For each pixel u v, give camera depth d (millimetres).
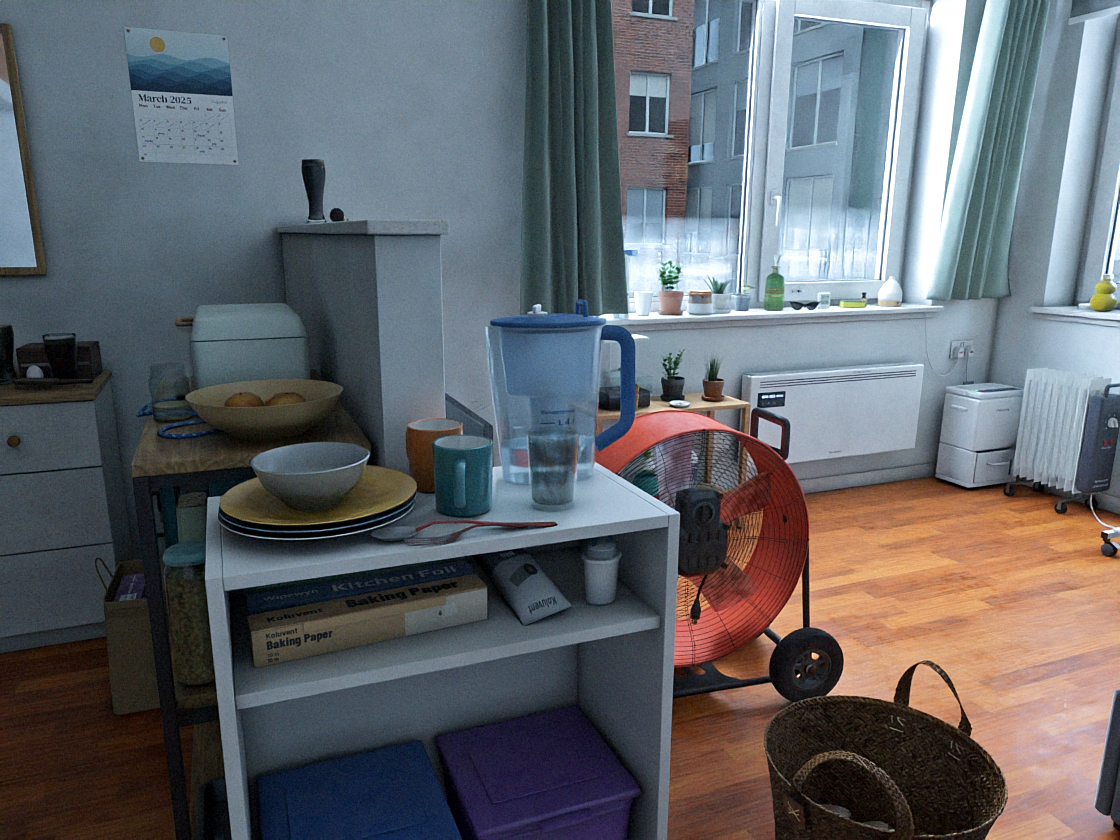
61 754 1998
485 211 3128
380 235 1213
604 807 1226
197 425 1448
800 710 1631
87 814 1793
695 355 3616
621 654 1299
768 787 1883
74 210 2636
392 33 2868
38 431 2351
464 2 2934
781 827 1461
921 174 4042
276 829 1154
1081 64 3740
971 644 2542
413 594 1113
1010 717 2160
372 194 2962
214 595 913
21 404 2328
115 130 2629
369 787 1237
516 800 1213
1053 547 3331
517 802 1209
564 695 1483
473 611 1139
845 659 2449
